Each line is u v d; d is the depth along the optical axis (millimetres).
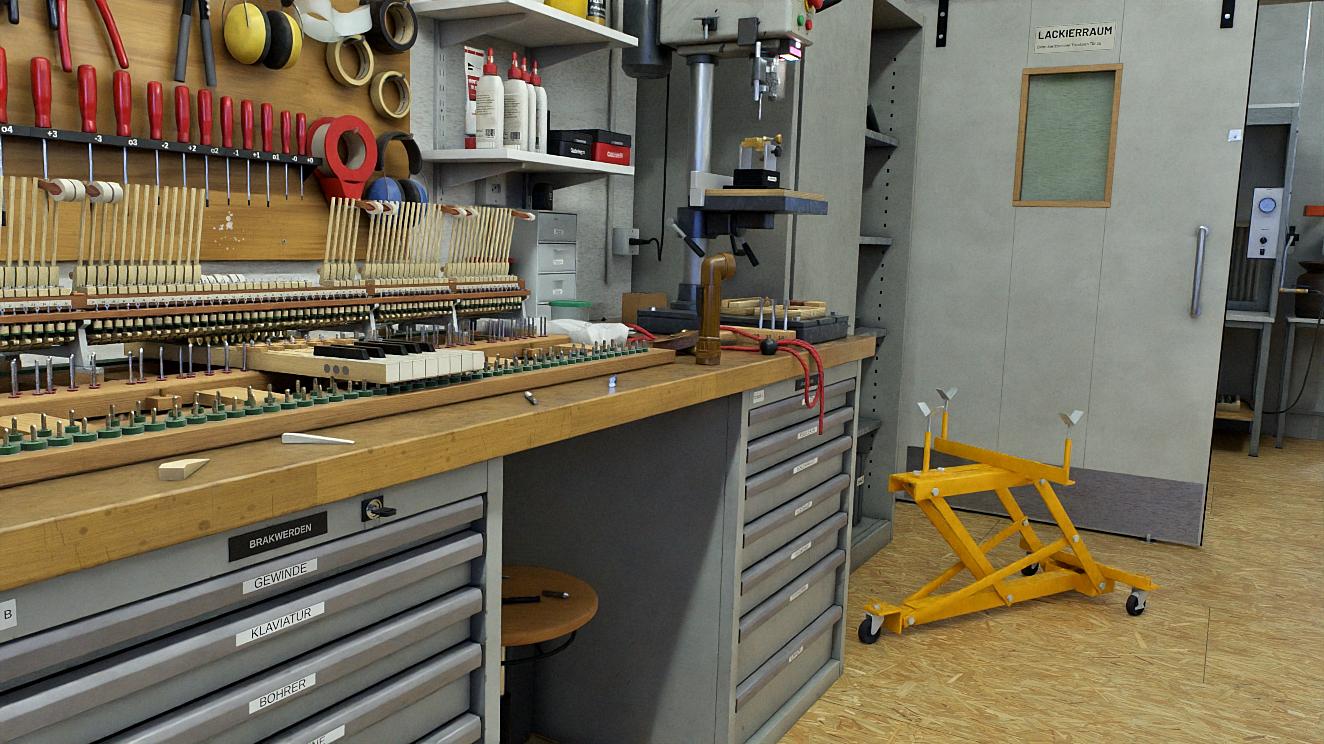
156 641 930
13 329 1171
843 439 2512
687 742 2093
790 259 2747
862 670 2697
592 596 1778
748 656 2159
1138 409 3955
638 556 2109
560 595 1770
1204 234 3732
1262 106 5558
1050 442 4133
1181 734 2394
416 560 1193
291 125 1851
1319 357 6293
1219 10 3690
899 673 2685
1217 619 3158
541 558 2240
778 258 2732
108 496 854
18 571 770
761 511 2147
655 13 2486
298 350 1403
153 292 1331
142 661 895
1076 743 2334
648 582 2103
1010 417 4203
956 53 4169
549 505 2214
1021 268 4123
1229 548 3929
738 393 1955
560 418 1381
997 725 2410
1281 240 5571
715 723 2057
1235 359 6523
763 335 2246
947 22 4175
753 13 2313
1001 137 4113
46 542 787
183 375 1320
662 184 2889
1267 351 5667
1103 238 3959
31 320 1184
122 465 962
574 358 1655
